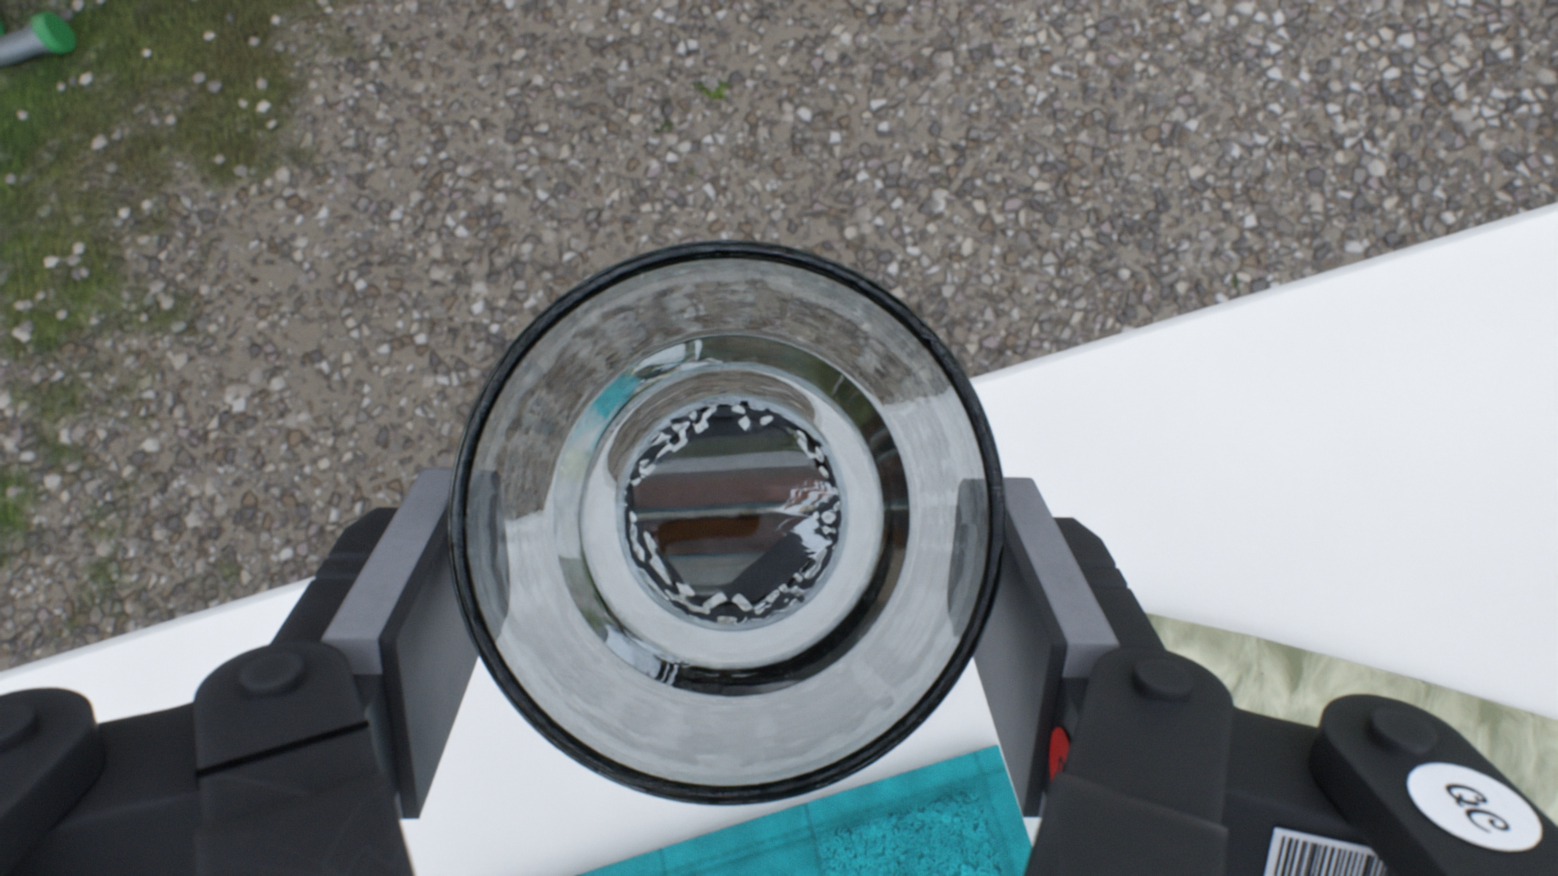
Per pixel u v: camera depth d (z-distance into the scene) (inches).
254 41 55.64
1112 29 50.87
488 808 10.05
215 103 55.05
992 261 48.57
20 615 49.09
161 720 3.75
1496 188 47.01
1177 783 3.40
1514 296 10.27
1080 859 2.85
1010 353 47.39
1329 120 48.59
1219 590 9.86
